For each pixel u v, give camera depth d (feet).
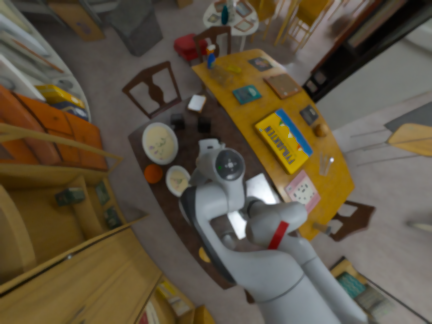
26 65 4.476
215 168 0.848
